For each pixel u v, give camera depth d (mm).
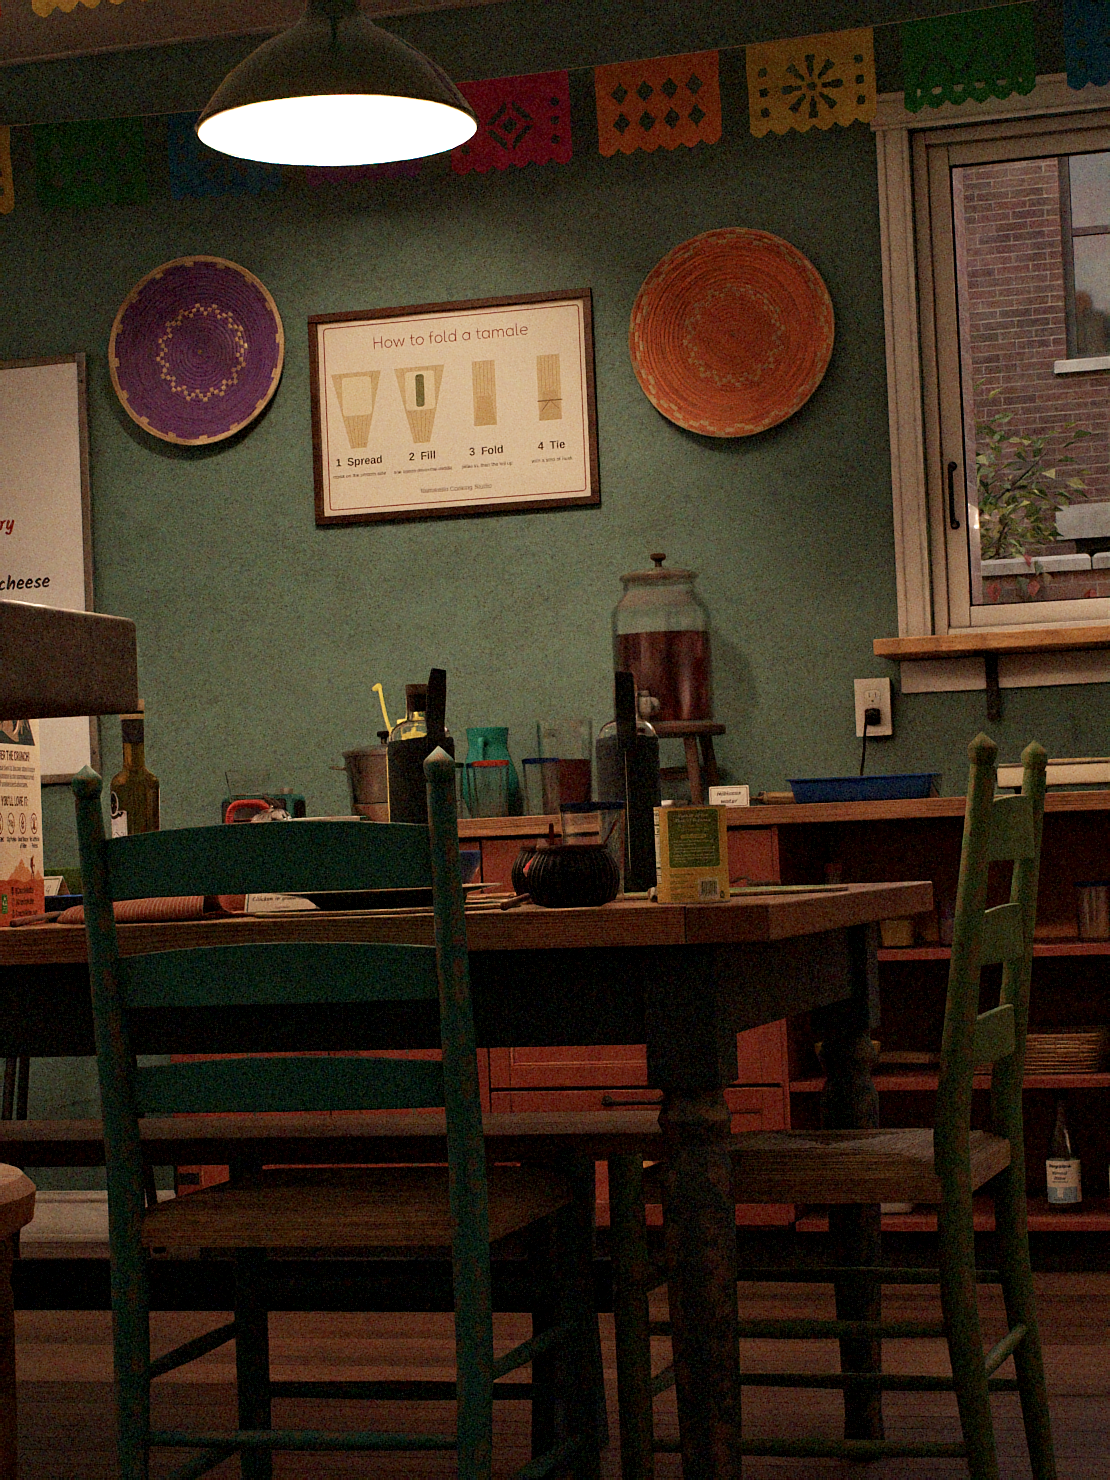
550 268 6101
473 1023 2956
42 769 6391
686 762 5985
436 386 6164
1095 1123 5714
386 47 3508
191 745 6305
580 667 6057
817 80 5787
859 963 3773
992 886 5785
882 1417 4048
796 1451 3192
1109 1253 5304
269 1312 5223
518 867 3480
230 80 3524
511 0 6131
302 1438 2993
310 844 2958
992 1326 4759
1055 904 5748
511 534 6108
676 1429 4024
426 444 6167
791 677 5927
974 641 5621
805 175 5949
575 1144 3685
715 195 6002
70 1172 6358
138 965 3036
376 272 6213
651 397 5987
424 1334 4912
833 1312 4966
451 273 6164
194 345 6319
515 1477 3065
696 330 5997
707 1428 2976
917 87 5710
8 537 6431
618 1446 3925
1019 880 3516
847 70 5768
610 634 6040
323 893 3102
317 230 6255
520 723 6091
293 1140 3792
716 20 6012
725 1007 3005
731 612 5967
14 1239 6072
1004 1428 3939
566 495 6074
